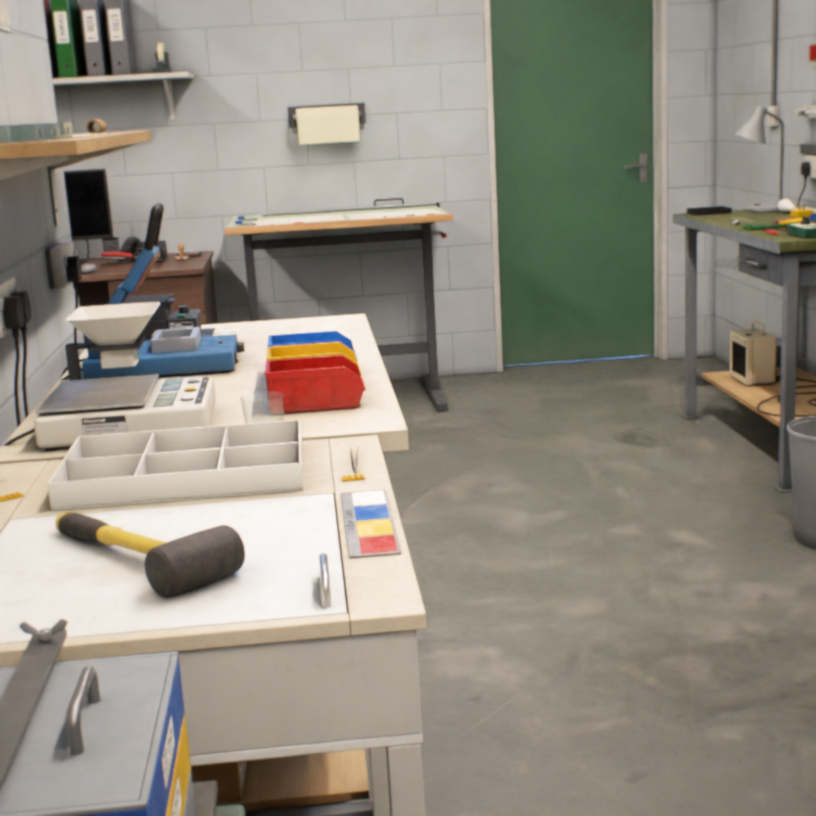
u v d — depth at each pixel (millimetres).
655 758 2567
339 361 2153
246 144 5911
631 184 6247
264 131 5904
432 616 3341
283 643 1223
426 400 5786
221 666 1223
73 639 1209
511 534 3938
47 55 2793
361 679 1241
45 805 822
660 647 3078
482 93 5960
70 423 1897
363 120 5841
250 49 5808
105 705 958
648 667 2975
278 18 5786
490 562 3709
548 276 6320
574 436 5033
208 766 2118
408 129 5968
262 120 5891
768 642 3073
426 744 2674
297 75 5857
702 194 6185
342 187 6004
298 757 2271
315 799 2144
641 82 6128
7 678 1014
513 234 6250
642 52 6093
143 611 1268
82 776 855
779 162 5335
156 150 5877
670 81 6034
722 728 2672
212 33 5774
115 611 1272
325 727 1250
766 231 4240
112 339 2184
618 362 6375
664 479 4410
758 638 3098
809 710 2728
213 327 2945
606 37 6059
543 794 2457
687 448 4776
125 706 954
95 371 2387
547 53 6050
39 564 1421
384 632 1231
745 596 3358
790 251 3974
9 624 1254
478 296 6200
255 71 5834
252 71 5832
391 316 6181
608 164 6211
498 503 4249
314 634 1219
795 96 5114
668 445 4831
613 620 3252
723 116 5983
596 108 6138
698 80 6046
